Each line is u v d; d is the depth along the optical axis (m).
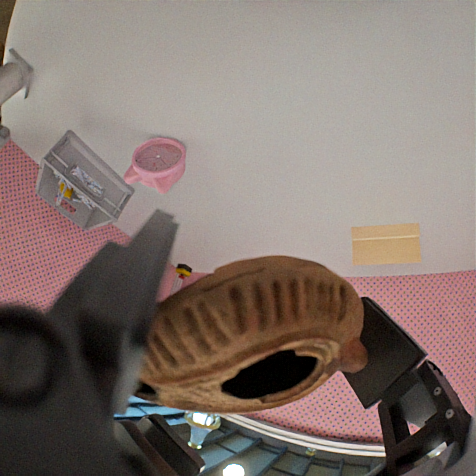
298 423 0.538
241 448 2.535
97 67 0.237
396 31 0.112
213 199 0.544
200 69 0.244
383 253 0.436
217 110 0.309
